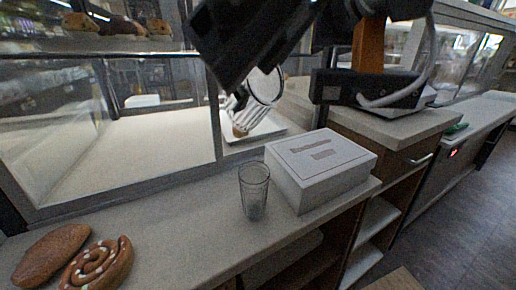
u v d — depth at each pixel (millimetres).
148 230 368
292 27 114
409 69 824
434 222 1411
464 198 1647
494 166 2118
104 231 364
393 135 487
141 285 284
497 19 1097
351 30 212
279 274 635
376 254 1051
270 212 414
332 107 709
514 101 1366
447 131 807
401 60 849
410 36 802
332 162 445
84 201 392
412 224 1391
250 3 97
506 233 1336
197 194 460
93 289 248
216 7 101
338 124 665
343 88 177
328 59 602
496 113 1115
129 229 369
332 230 735
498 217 1465
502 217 1465
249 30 100
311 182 377
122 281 285
